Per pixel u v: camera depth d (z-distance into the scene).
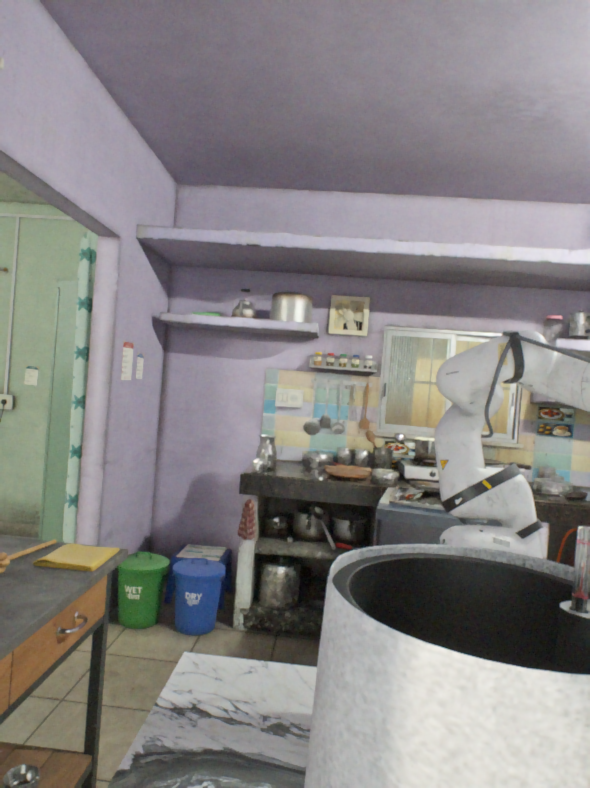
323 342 3.609
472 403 0.993
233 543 3.662
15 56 1.848
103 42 2.180
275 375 3.624
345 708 0.453
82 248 2.891
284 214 3.623
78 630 1.495
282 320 3.322
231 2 1.894
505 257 2.886
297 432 3.616
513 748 0.373
